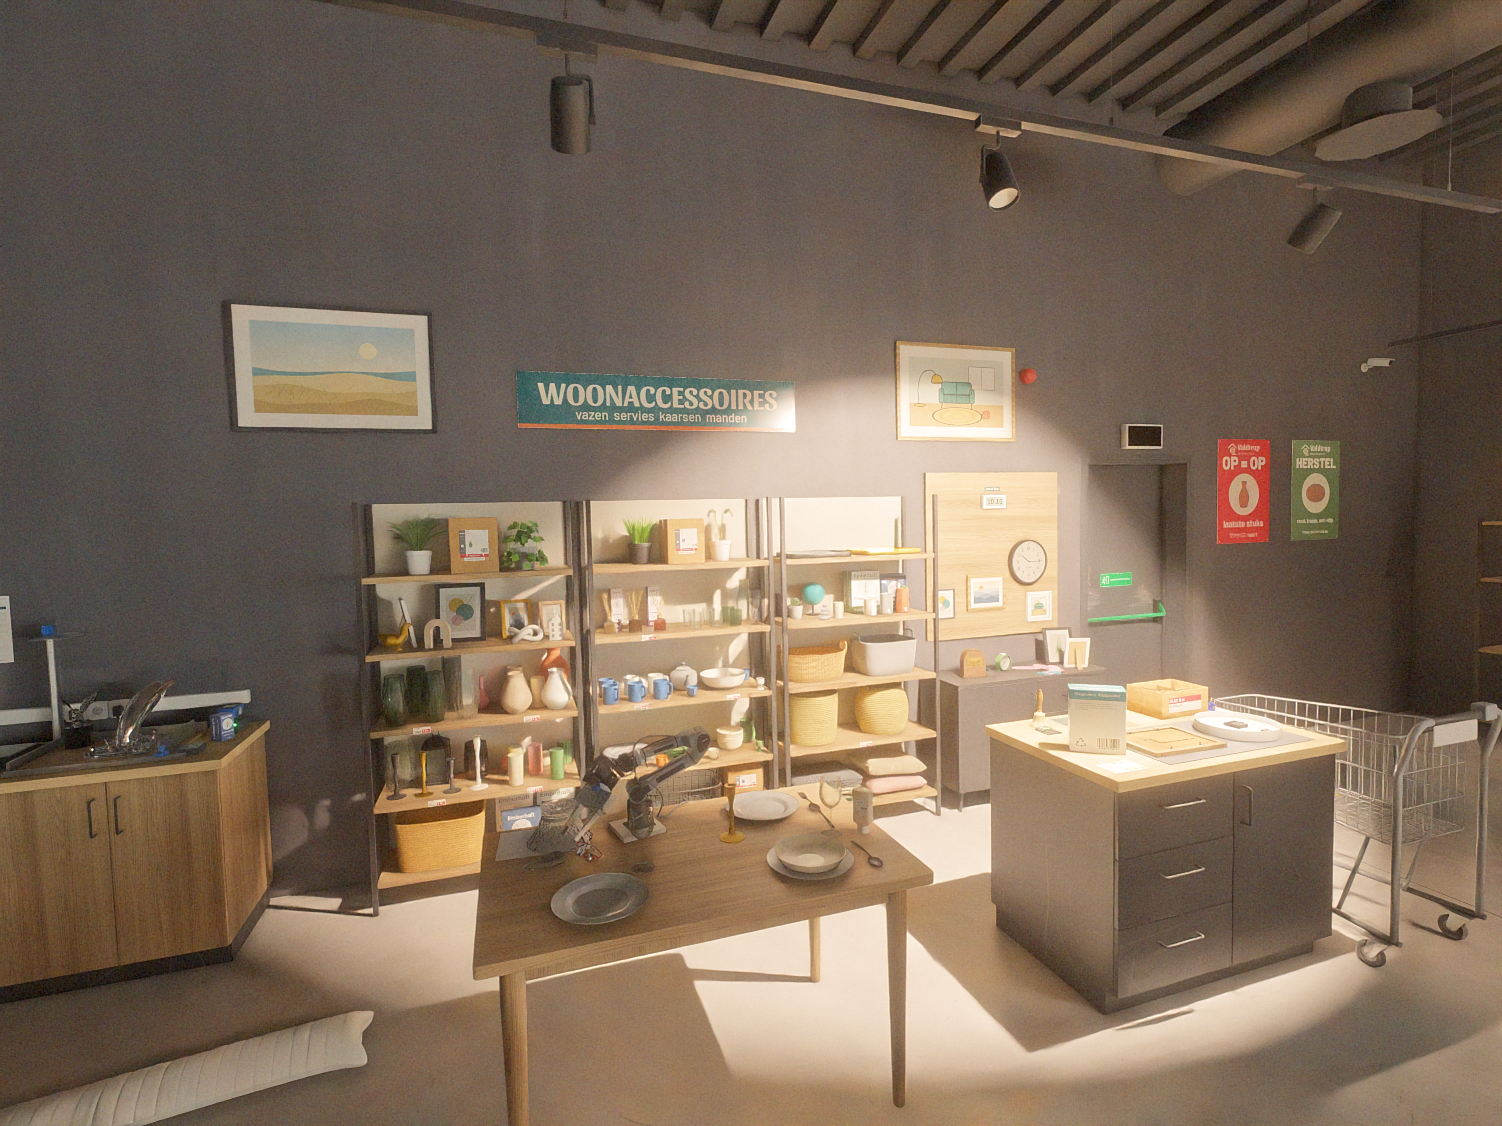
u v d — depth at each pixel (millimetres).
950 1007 2659
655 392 4061
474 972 1740
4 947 2753
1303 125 3487
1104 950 2576
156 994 2846
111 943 2861
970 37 4243
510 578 3857
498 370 3801
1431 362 6066
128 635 3337
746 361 4235
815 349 4372
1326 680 5949
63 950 2812
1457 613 5967
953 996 2720
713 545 3973
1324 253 5731
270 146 3434
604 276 3955
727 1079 2343
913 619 4230
